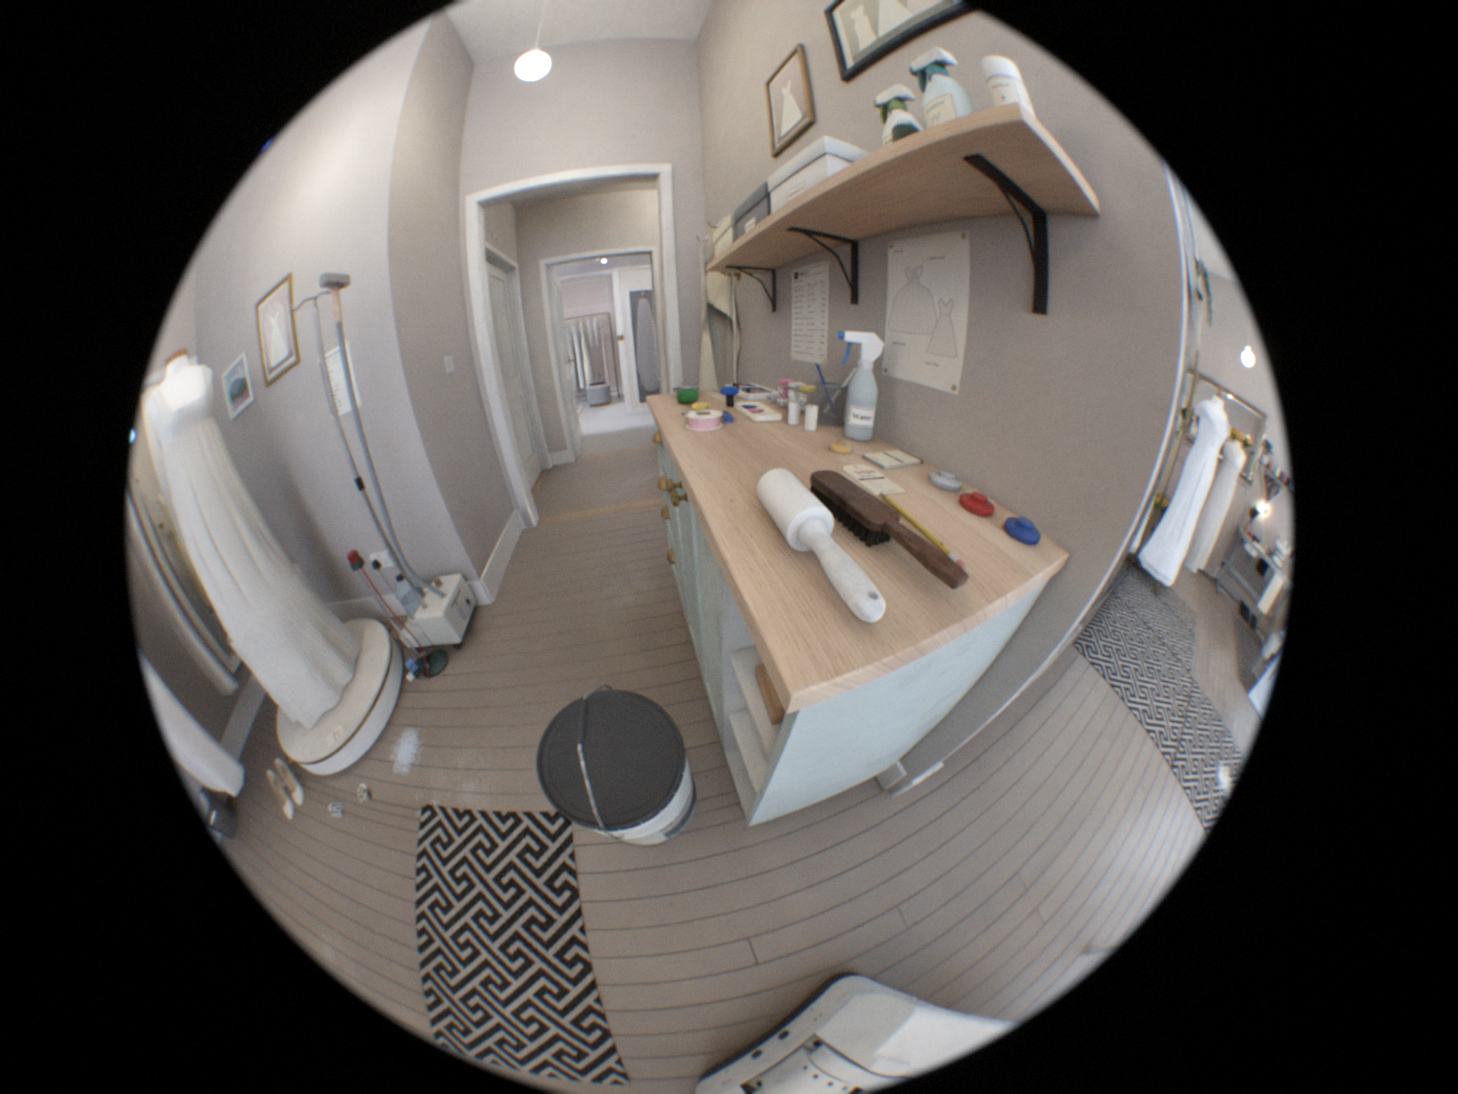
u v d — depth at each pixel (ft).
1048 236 0.557
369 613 4.255
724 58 1.609
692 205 4.407
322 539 3.311
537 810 2.316
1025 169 0.322
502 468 6.211
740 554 1.084
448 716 3.069
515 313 7.481
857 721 1.009
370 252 1.759
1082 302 0.573
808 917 1.462
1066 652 3.116
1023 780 1.941
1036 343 0.886
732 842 2.173
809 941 1.249
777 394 3.398
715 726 3.263
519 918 1.275
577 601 5.018
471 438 4.898
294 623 1.906
